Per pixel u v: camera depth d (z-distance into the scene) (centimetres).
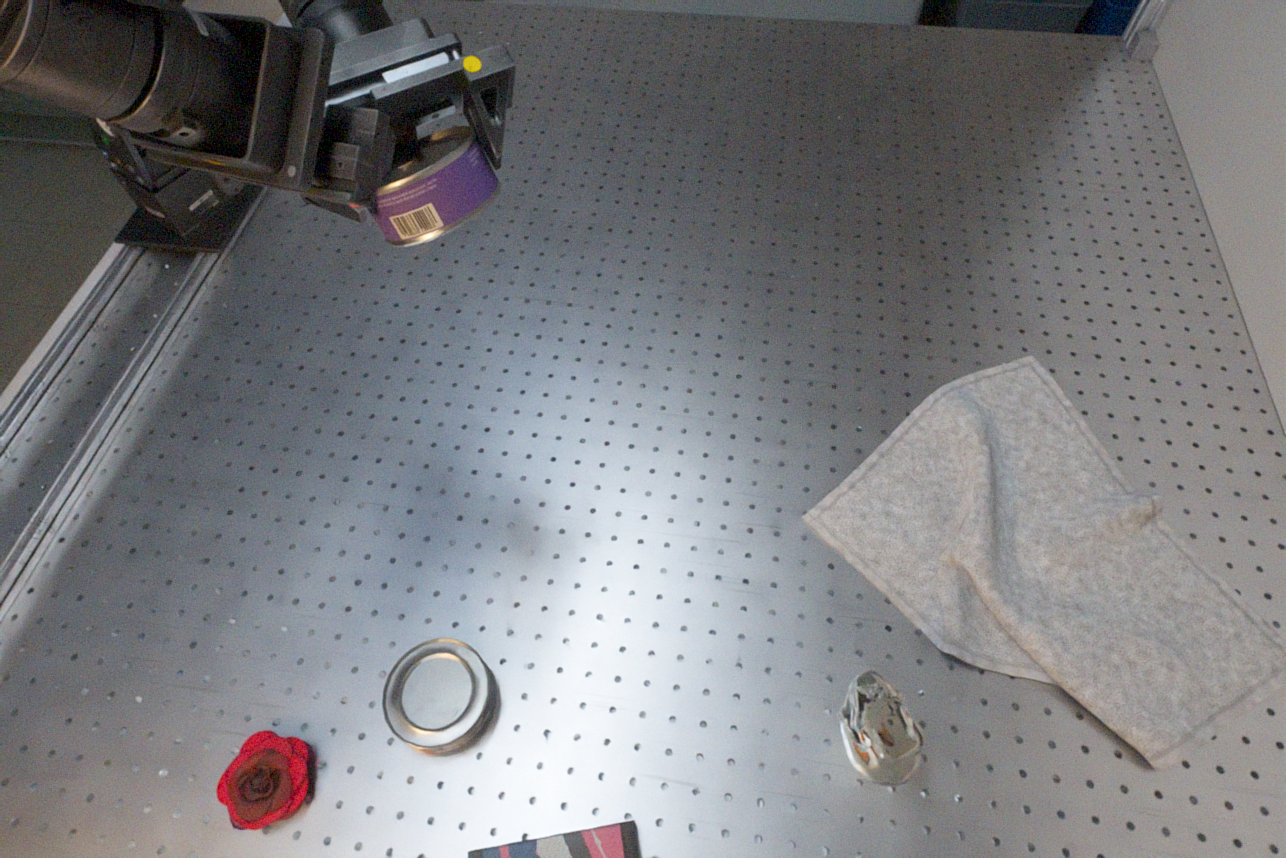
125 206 224.0
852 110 103.7
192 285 86.8
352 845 57.3
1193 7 98.5
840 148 99.5
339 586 68.6
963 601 64.4
